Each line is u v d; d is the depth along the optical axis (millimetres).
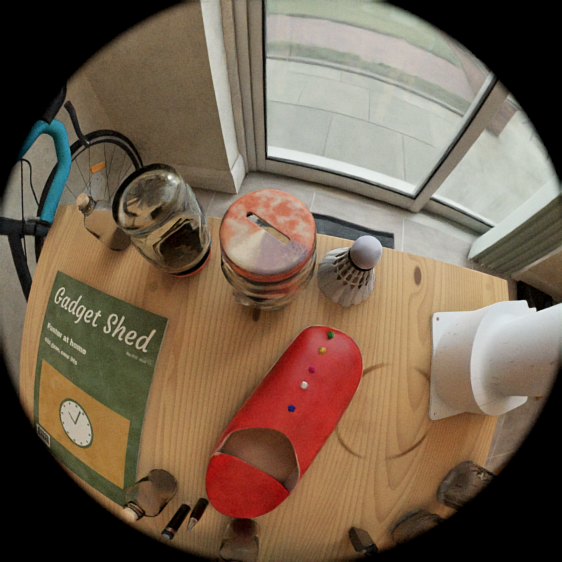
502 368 161
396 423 241
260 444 230
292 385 224
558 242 616
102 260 286
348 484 219
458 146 693
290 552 182
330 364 238
